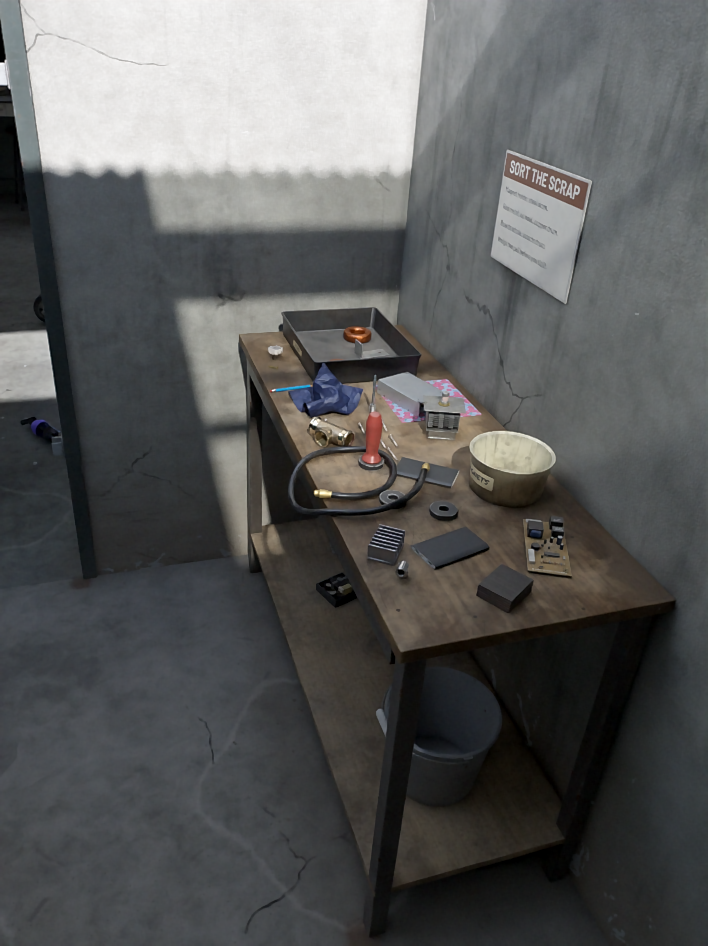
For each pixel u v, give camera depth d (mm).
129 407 2358
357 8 1995
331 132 2131
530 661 1885
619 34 1344
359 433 1806
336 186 2211
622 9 1330
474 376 2008
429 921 1703
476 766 1698
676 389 1303
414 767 1690
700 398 1253
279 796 1947
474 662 2154
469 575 1377
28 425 3485
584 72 1447
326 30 1999
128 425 2387
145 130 1988
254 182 2136
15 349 4190
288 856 1812
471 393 2035
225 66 1970
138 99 1947
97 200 2037
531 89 1619
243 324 2335
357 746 1886
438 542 1440
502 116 1740
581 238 1510
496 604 1307
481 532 1493
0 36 6630
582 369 1552
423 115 2134
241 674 2288
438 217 2112
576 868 1782
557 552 1443
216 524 2675
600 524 1544
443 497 1592
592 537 1502
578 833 1717
